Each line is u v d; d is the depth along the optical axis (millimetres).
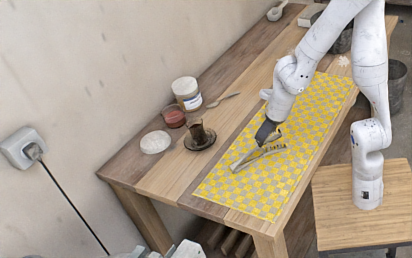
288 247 1816
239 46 1925
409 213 1235
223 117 1524
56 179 1225
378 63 949
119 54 1340
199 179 1293
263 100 1588
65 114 1205
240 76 1728
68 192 1275
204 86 1689
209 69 1787
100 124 1332
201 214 1213
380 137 1059
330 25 915
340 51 1789
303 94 1599
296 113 1512
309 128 1443
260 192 1234
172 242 1726
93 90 1278
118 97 1376
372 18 937
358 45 950
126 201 1456
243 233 1888
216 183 1274
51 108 1160
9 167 1086
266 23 2087
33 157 1071
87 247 1395
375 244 1175
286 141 1399
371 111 2422
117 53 1332
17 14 1020
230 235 1815
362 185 1180
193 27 1656
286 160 1330
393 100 2657
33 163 1146
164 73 1558
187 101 1525
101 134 1344
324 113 1501
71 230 1318
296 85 1021
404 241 1177
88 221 1374
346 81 1647
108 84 1326
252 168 1313
